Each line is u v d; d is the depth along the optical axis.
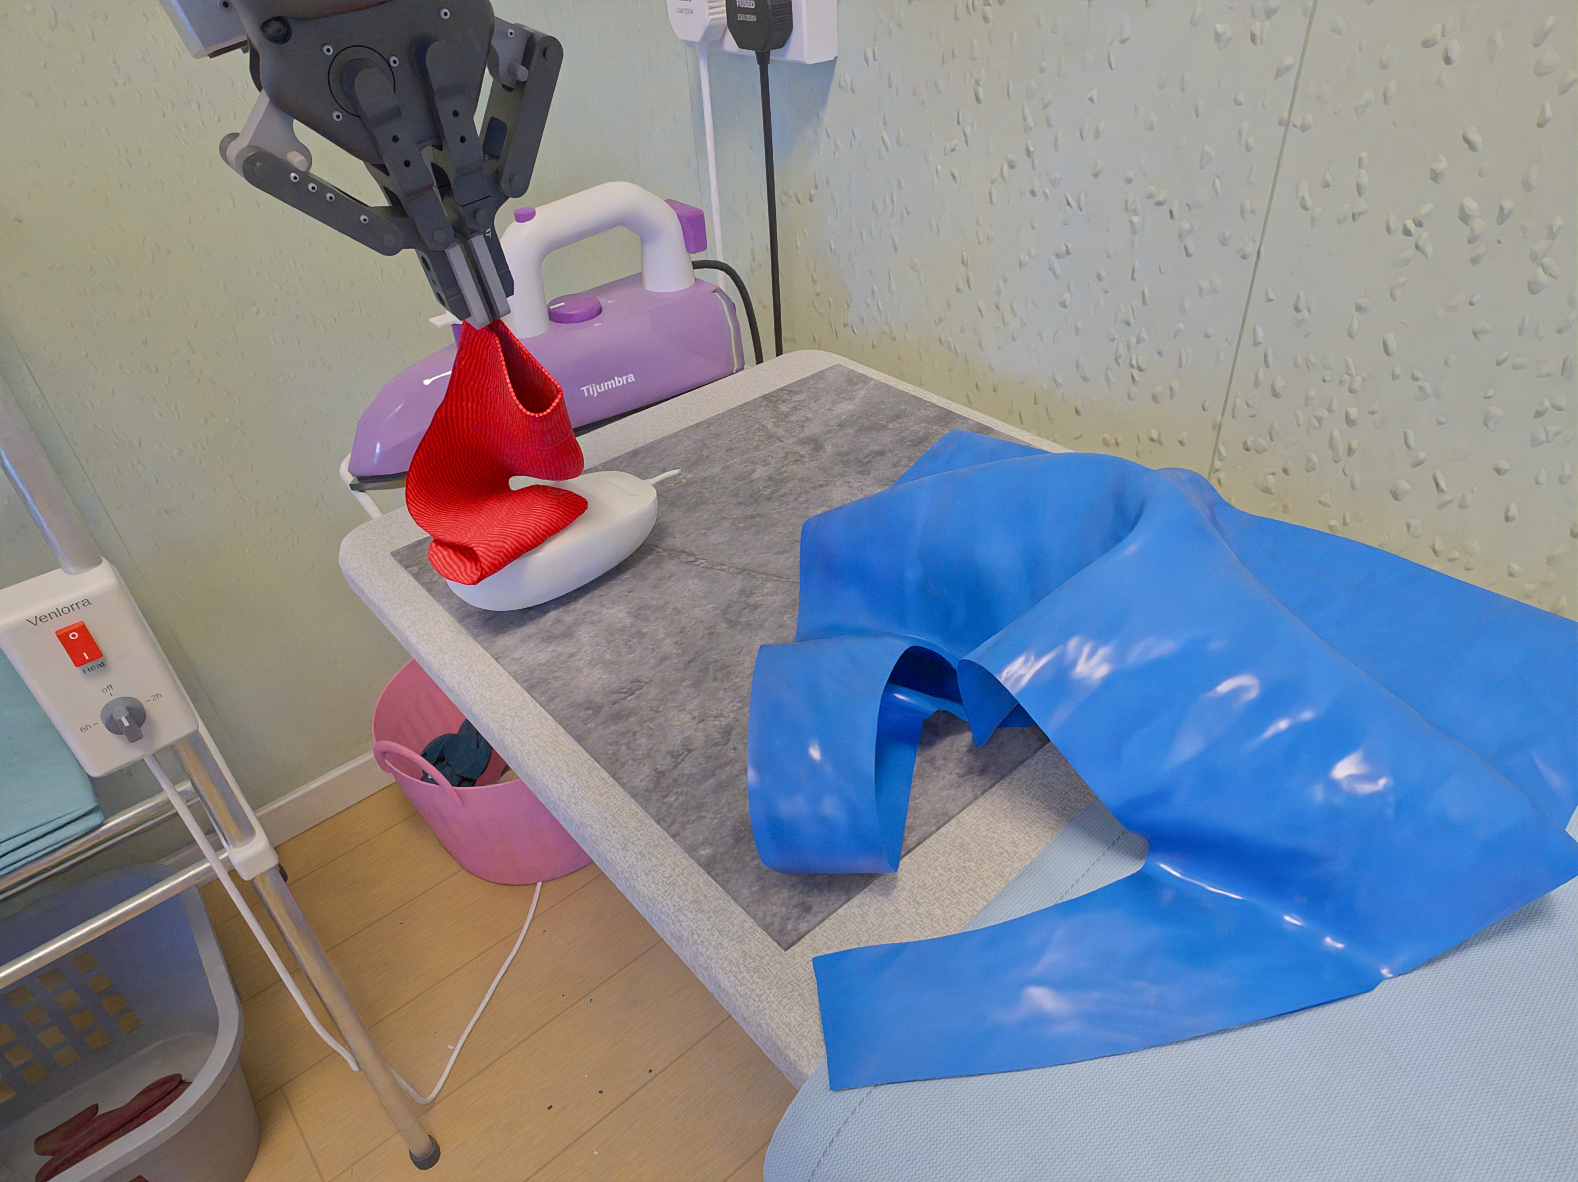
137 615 0.663
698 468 0.610
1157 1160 0.283
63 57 0.994
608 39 0.930
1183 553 0.352
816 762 0.340
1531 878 0.310
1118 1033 0.309
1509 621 0.442
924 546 0.457
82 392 1.124
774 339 0.932
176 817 1.414
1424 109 0.468
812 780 0.338
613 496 0.523
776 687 0.361
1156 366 0.635
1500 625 0.441
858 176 0.762
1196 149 0.557
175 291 1.142
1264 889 0.341
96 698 0.664
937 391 0.796
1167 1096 0.297
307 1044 1.266
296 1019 1.295
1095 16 0.569
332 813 1.564
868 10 0.688
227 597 1.329
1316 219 0.525
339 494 1.370
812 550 0.498
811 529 0.504
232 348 1.205
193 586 1.294
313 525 1.364
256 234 1.171
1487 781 0.318
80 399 1.126
